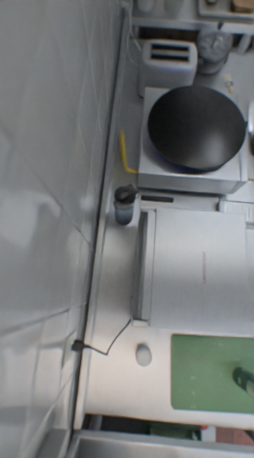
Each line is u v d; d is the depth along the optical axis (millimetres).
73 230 545
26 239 294
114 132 1016
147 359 820
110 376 860
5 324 259
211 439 1288
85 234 703
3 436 278
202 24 1207
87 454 720
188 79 1052
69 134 442
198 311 705
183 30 1726
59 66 356
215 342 882
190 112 925
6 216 241
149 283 727
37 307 353
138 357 822
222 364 863
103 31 704
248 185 1064
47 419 465
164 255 748
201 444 748
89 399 840
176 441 751
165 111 926
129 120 1151
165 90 1004
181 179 925
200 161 869
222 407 827
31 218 303
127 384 854
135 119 1152
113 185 1059
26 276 304
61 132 394
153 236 766
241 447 751
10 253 256
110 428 1298
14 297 275
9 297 263
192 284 725
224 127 908
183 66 999
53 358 469
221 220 780
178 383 846
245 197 1048
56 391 517
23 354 316
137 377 860
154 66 1006
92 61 587
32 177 295
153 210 817
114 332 899
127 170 951
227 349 876
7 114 226
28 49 256
